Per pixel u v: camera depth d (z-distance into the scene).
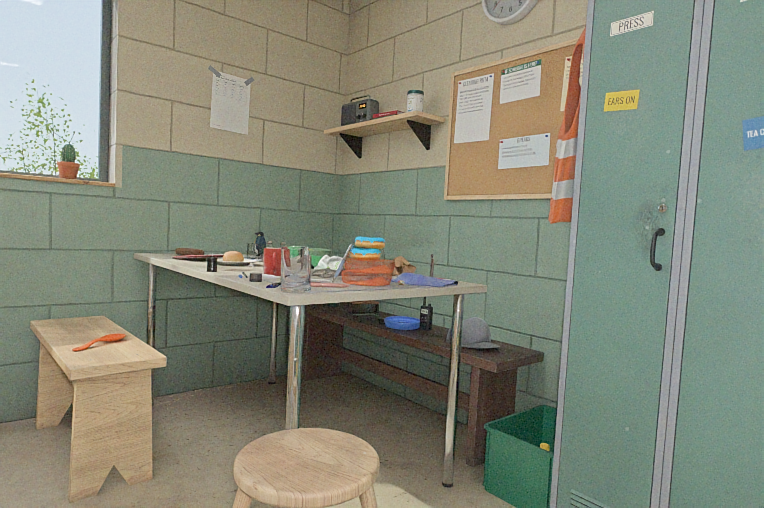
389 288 1.475
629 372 1.316
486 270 2.276
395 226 2.759
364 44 2.977
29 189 2.116
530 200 2.099
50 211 2.170
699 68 1.192
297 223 2.973
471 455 1.946
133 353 1.686
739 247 1.130
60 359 1.595
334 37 3.038
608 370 1.359
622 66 1.332
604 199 1.369
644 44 1.289
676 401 1.229
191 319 2.608
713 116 1.170
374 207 2.901
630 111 1.316
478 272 2.311
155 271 2.361
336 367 3.037
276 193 2.868
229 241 2.708
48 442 1.965
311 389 2.765
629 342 1.317
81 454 1.574
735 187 1.136
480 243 2.303
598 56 1.383
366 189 2.959
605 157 1.367
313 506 0.867
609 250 1.358
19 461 1.805
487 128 2.249
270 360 2.810
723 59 1.154
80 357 1.607
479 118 2.285
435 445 2.126
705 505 1.181
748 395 1.116
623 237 1.329
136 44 2.337
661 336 1.256
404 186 2.703
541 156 2.038
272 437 1.086
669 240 1.242
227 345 2.748
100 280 2.318
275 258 1.627
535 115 2.062
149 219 2.435
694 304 1.199
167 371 2.549
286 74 2.849
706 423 1.179
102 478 1.622
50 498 1.583
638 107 1.300
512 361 1.884
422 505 1.656
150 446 1.717
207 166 2.598
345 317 2.564
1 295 2.083
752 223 1.111
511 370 2.058
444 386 2.218
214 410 2.386
